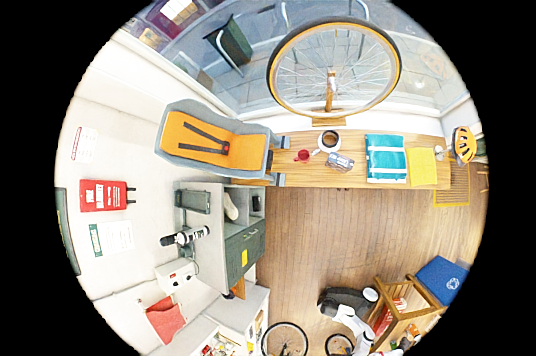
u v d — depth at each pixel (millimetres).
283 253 1453
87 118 235
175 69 436
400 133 639
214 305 1069
